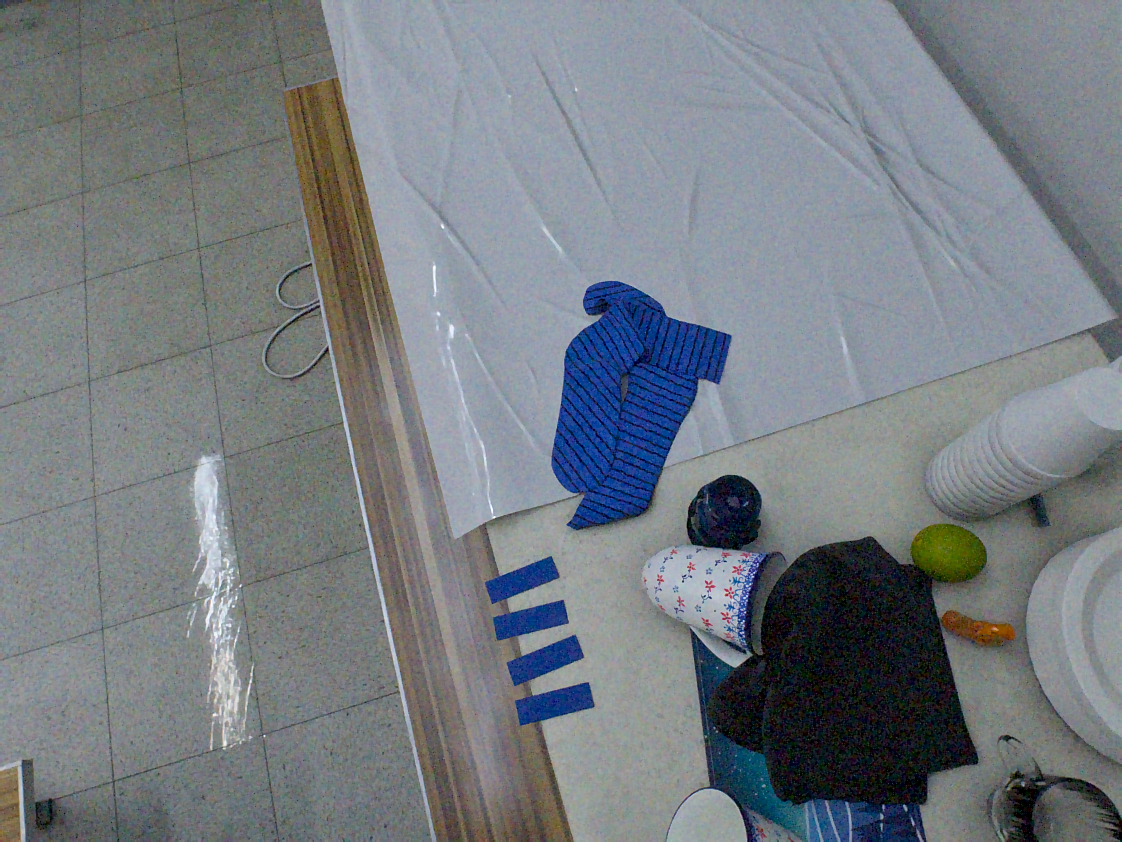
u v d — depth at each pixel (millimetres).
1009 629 653
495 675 974
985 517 725
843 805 638
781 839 561
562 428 783
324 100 1396
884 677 653
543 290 856
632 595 718
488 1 1057
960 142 919
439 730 949
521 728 947
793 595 612
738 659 673
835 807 637
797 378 802
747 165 921
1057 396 552
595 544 739
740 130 945
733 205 897
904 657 661
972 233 870
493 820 905
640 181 916
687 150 934
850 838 627
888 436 775
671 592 652
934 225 877
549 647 699
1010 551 722
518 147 944
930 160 916
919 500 746
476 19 1042
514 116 964
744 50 1000
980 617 698
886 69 977
